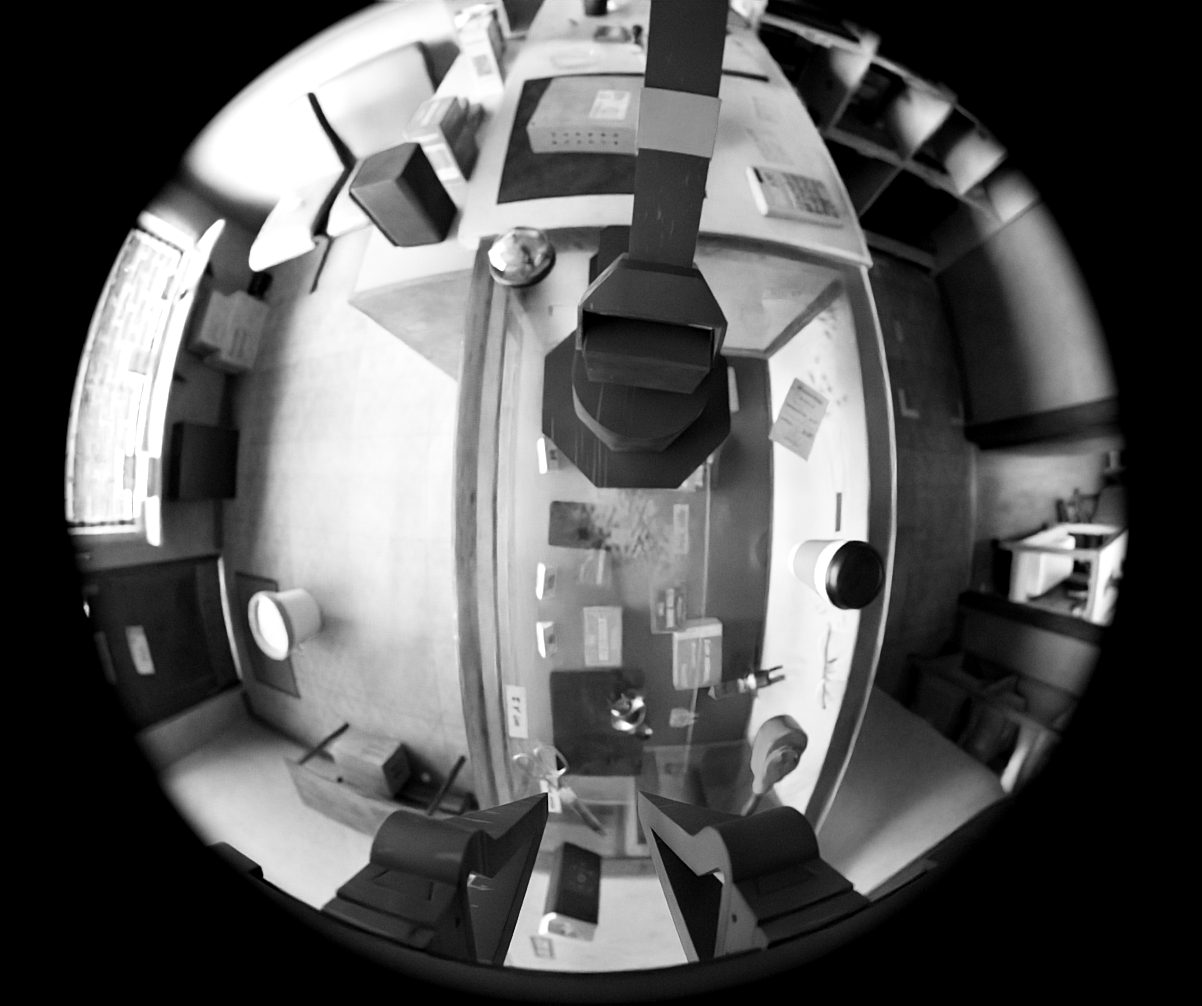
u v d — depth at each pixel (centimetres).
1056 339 57.9
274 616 113.3
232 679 132.5
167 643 91.1
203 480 116.4
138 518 79.9
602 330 22.7
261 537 139.6
